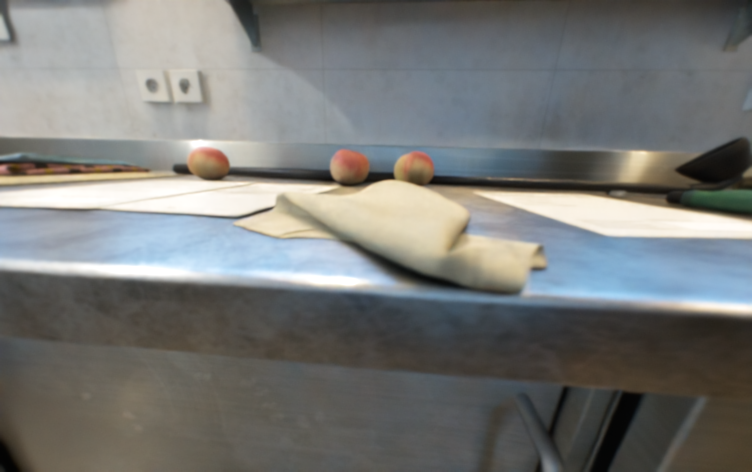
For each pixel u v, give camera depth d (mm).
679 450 168
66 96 782
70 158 619
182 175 675
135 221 208
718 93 645
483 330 115
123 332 134
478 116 706
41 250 141
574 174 713
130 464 327
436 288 113
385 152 737
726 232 224
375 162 748
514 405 245
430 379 244
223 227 198
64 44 736
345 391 257
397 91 703
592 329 110
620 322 108
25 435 327
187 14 687
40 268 126
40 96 788
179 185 447
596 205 361
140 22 702
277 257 141
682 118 668
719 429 160
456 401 249
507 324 113
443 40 658
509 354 118
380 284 115
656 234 211
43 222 197
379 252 137
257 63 710
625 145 698
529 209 312
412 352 122
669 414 172
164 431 301
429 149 724
